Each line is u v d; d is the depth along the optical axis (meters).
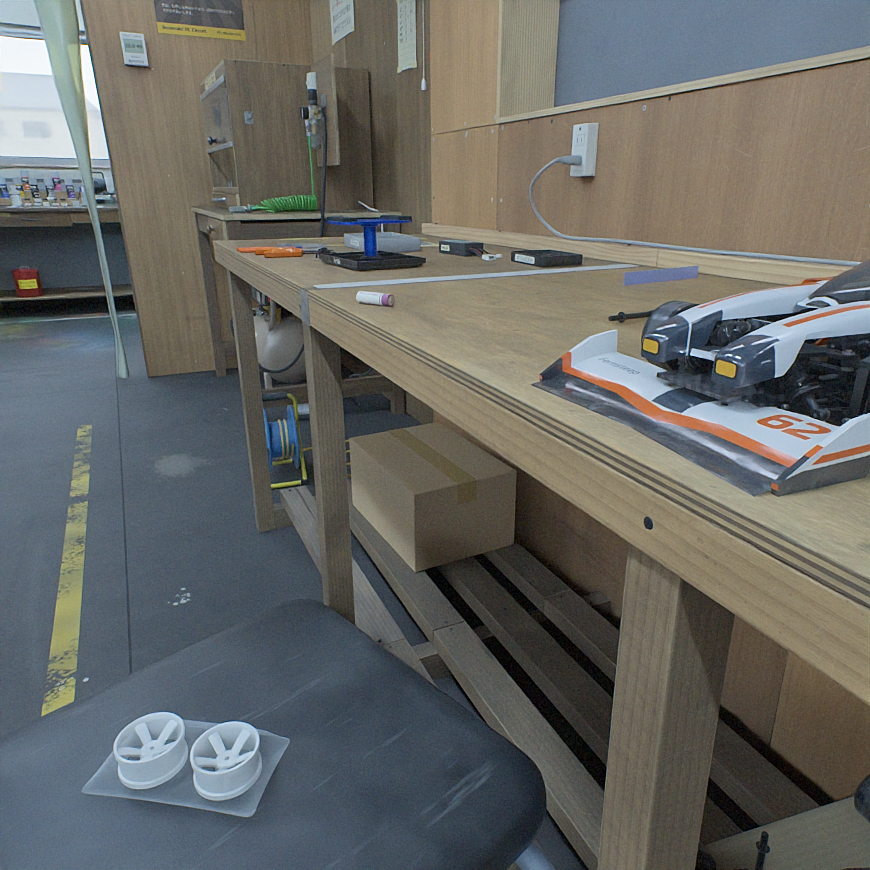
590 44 1.443
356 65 2.715
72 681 1.301
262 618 0.737
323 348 0.985
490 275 1.046
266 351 2.782
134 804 0.519
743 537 0.290
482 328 0.663
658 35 1.272
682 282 0.952
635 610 0.375
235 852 0.480
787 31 1.045
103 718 0.602
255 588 1.587
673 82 1.255
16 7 4.721
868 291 0.406
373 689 0.630
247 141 2.485
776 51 1.065
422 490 1.410
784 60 1.055
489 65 1.551
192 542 1.795
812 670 1.005
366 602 1.358
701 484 0.315
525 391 0.459
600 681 1.285
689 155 1.065
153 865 0.474
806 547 0.263
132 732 0.551
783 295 0.430
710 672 0.374
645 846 0.404
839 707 0.975
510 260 1.255
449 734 0.579
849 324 0.369
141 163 3.051
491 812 0.511
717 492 0.307
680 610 0.346
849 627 0.253
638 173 1.170
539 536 1.665
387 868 0.469
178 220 3.183
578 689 1.123
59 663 1.350
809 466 0.303
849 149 0.842
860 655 0.251
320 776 0.539
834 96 0.850
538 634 1.259
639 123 1.152
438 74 1.782
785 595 0.276
